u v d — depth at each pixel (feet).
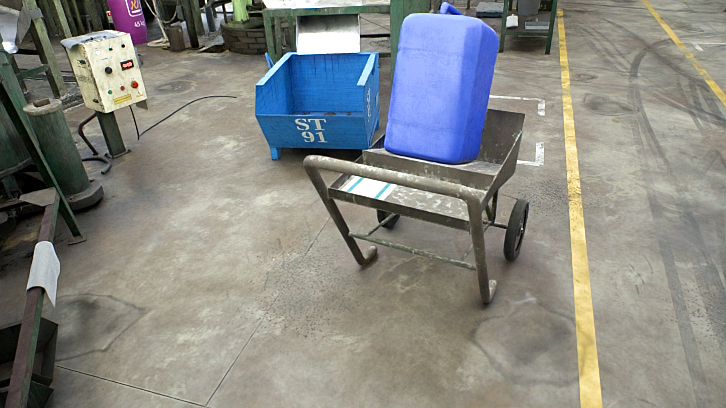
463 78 6.263
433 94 6.426
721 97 13.396
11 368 6.373
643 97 13.627
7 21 13.721
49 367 6.064
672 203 9.122
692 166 10.261
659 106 13.042
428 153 6.556
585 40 18.793
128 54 10.972
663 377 5.945
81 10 23.364
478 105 6.775
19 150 9.281
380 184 6.523
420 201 6.132
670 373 5.989
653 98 13.535
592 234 8.418
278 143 10.945
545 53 17.450
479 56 6.320
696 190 9.468
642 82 14.641
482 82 6.704
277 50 13.326
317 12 11.852
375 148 7.236
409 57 6.507
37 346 6.532
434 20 6.321
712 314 6.769
